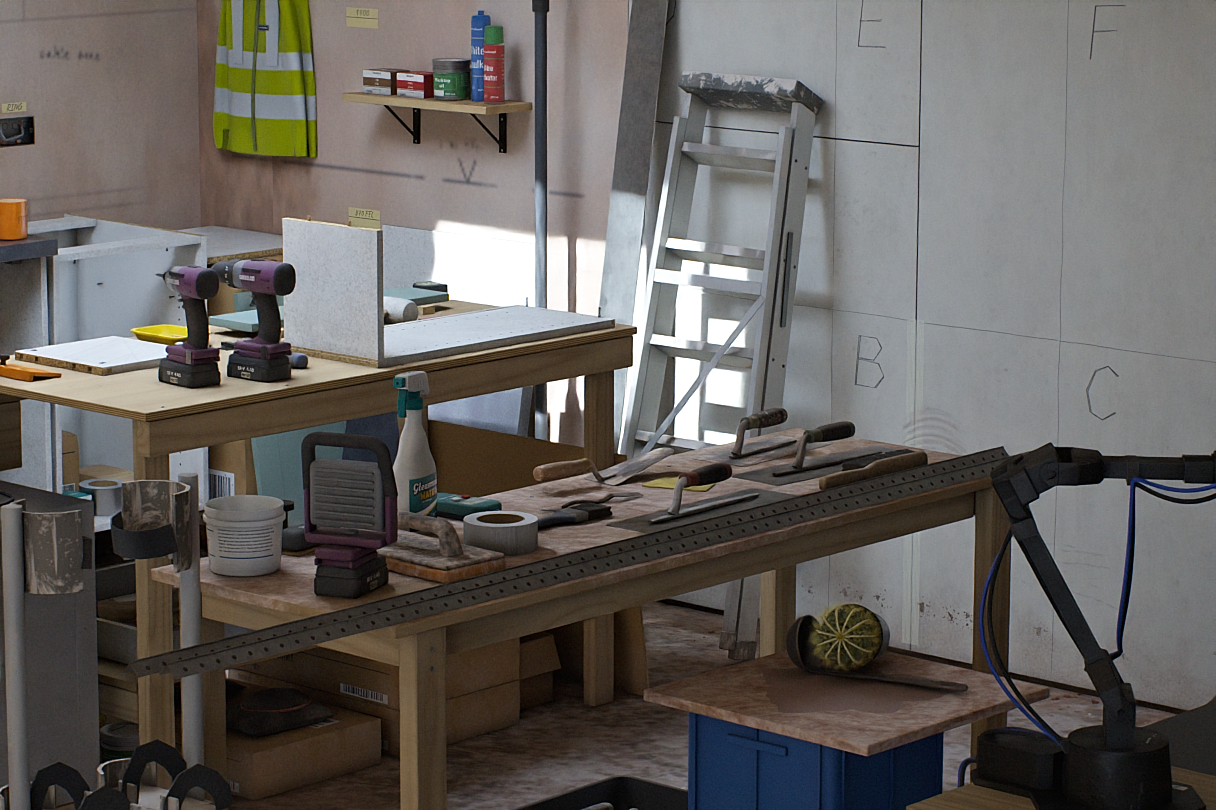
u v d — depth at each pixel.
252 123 9.394
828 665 5.675
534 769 7.250
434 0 8.954
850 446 6.445
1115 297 7.651
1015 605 7.945
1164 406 7.601
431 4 8.963
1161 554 7.657
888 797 5.462
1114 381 7.682
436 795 5.212
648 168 8.381
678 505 5.827
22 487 6.737
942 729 5.349
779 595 6.575
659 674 8.004
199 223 9.680
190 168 9.632
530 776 7.200
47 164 9.258
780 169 8.051
